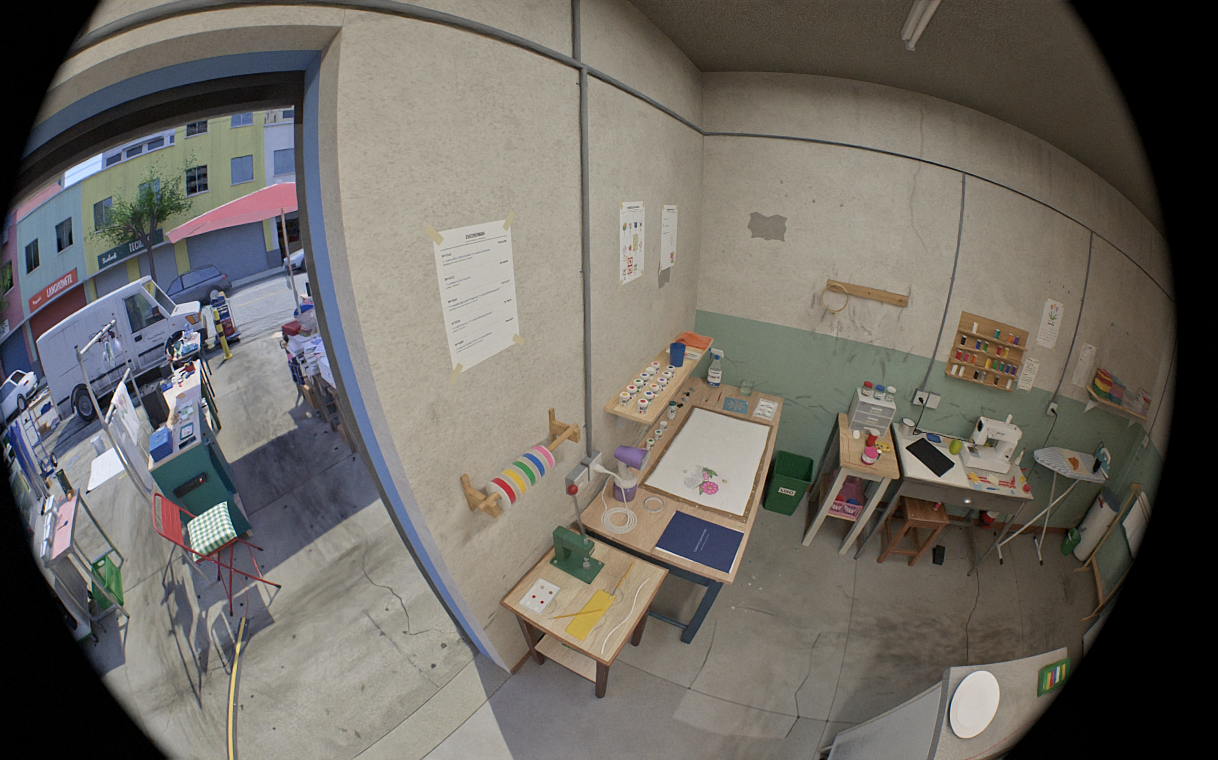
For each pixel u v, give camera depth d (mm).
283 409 3196
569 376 1135
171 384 2021
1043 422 982
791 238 1818
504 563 1017
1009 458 1033
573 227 994
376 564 1726
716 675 1154
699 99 1733
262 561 1484
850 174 1499
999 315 1154
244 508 1843
